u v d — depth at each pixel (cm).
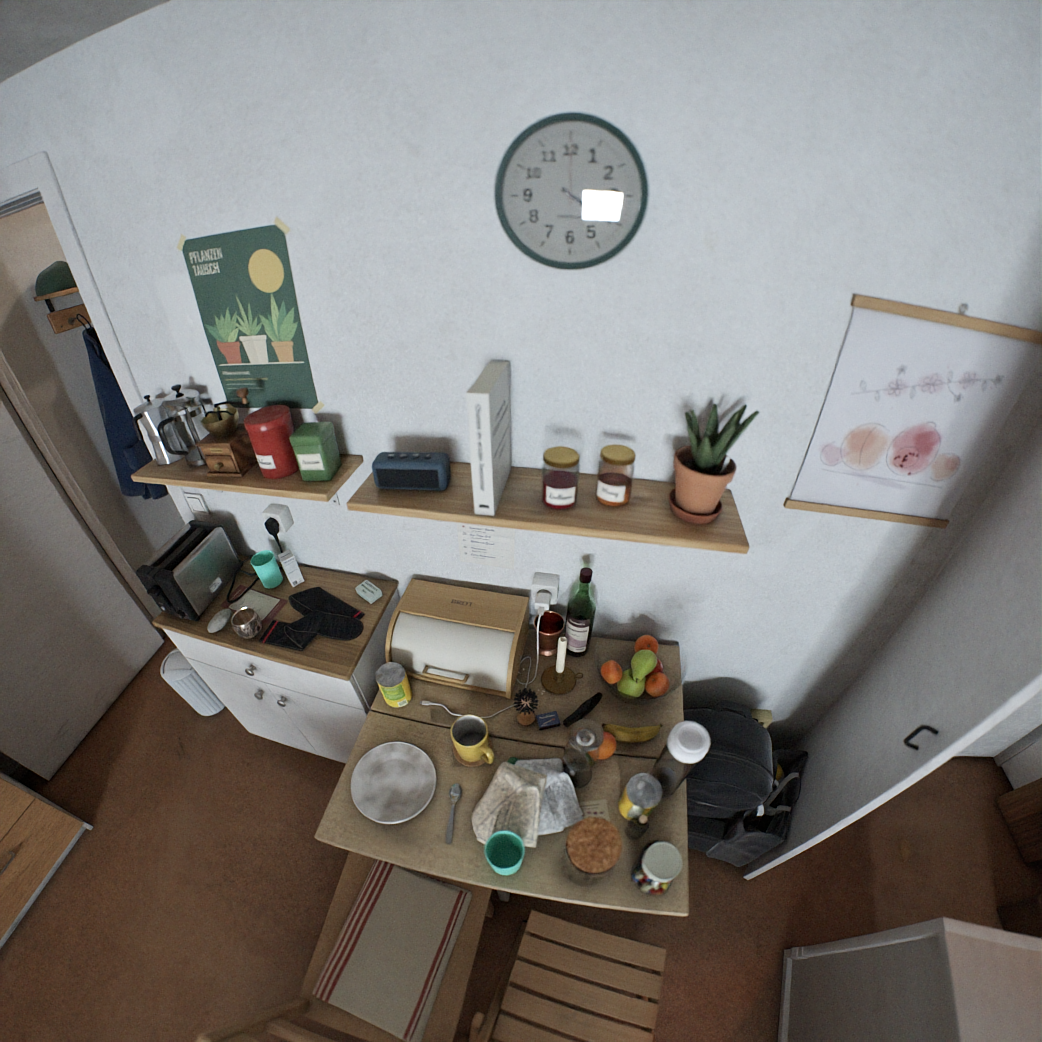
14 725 129.9
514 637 110.2
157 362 99.5
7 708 127.7
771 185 57.7
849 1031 69.7
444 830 85.0
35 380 142.3
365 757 96.1
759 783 106.4
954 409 70.0
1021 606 56.3
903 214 54.8
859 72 45.2
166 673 157.6
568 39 50.6
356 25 52.4
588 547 110.8
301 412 101.7
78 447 165.9
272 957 107.5
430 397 93.7
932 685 75.3
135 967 98.9
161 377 102.3
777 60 47.0
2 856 97.2
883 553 94.3
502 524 85.4
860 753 94.1
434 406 94.9
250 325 88.9
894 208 54.7
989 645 61.3
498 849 81.7
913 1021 56.6
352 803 88.7
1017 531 64.5
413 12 50.7
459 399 92.8
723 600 113.2
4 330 126.9
